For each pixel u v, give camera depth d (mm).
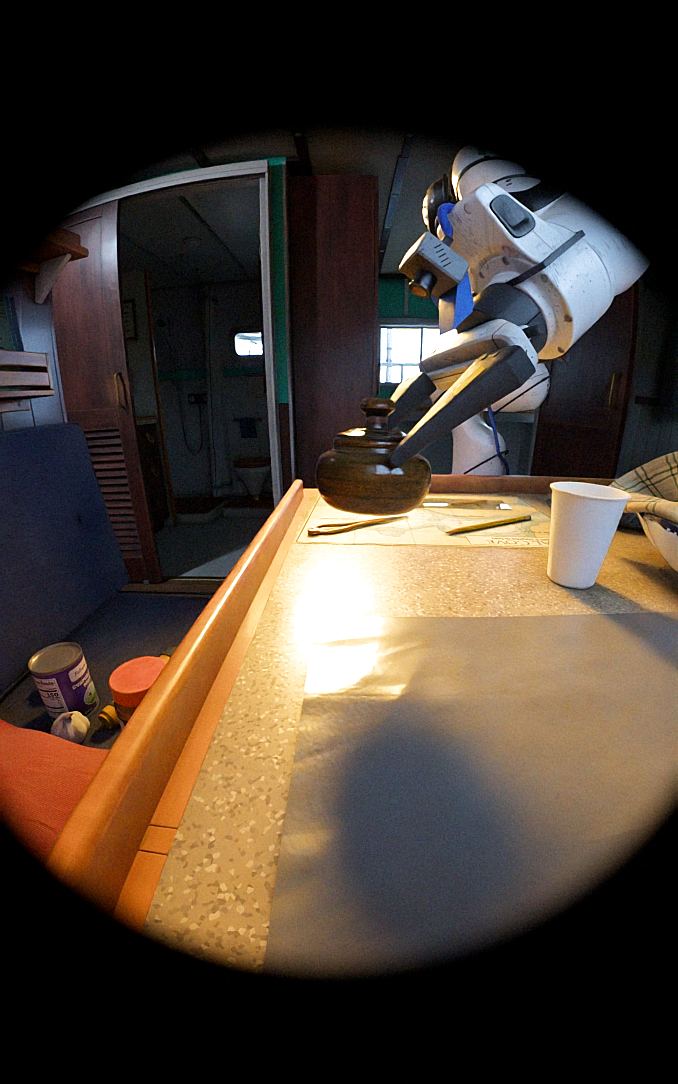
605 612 297
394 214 1869
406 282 2958
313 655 250
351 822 145
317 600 324
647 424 2006
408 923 108
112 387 1658
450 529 506
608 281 215
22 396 624
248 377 3286
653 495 386
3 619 538
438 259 216
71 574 701
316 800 155
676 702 193
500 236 209
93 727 493
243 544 2600
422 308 3033
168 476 2859
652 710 191
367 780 164
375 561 405
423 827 142
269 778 166
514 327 195
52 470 674
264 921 110
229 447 3526
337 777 166
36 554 618
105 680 596
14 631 557
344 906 115
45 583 632
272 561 407
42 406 752
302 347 1686
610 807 141
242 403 3376
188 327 3142
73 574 707
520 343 195
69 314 1534
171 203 1636
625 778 153
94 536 789
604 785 152
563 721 191
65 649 513
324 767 171
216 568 2215
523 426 2792
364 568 387
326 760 174
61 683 472
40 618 616
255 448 3522
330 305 1615
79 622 720
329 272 1563
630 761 162
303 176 1408
